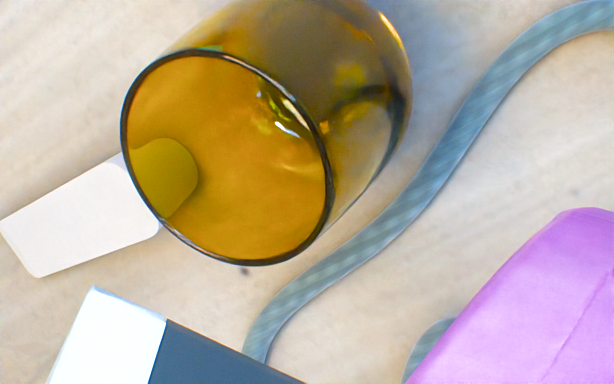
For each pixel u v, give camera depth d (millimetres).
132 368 77
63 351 76
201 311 604
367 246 534
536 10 468
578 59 469
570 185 494
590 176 488
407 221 522
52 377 74
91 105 577
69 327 647
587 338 93
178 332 82
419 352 539
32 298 650
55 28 566
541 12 467
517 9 471
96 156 589
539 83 480
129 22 548
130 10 545
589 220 120
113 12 549
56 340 656
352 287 560
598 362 90
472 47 486
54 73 578
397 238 539
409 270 543
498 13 475
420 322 553
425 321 551
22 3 568
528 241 111
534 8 468
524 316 95
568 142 486
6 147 611
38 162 606
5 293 657
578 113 479
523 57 467
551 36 459
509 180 504
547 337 93
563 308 97
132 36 550
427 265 538
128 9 545
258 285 582
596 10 448
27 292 649
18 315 660
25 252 629
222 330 603
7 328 668
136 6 542
